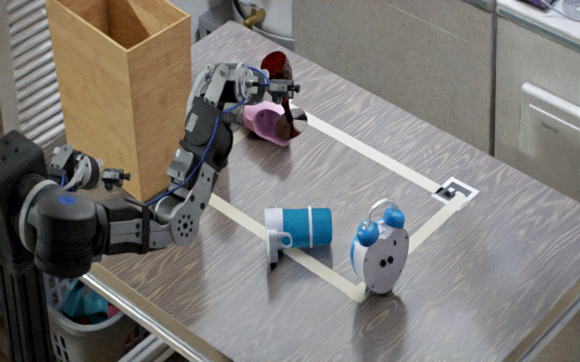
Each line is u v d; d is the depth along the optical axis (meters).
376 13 4.003
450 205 3.329
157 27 3.409
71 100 3.479
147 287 3.170
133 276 3.199
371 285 3.080
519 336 3.004
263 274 3.185
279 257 3.224
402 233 3.082
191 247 3.263
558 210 3.299
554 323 3.128
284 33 4.590
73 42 3.377
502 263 3.174
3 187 2.617
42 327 2.818
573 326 3.872
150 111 3.311
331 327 3.052
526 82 3.716
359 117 3.598
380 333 3.031
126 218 2.643
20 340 2.801
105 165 3.457
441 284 3.134
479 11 3.748
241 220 3.324
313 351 3.001
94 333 3.970
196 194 2.703
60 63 3.460
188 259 3.233
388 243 3.068
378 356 2.982
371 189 3.386
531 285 3.118
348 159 3.475
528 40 3.667
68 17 3.356
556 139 3.663
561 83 3.639
